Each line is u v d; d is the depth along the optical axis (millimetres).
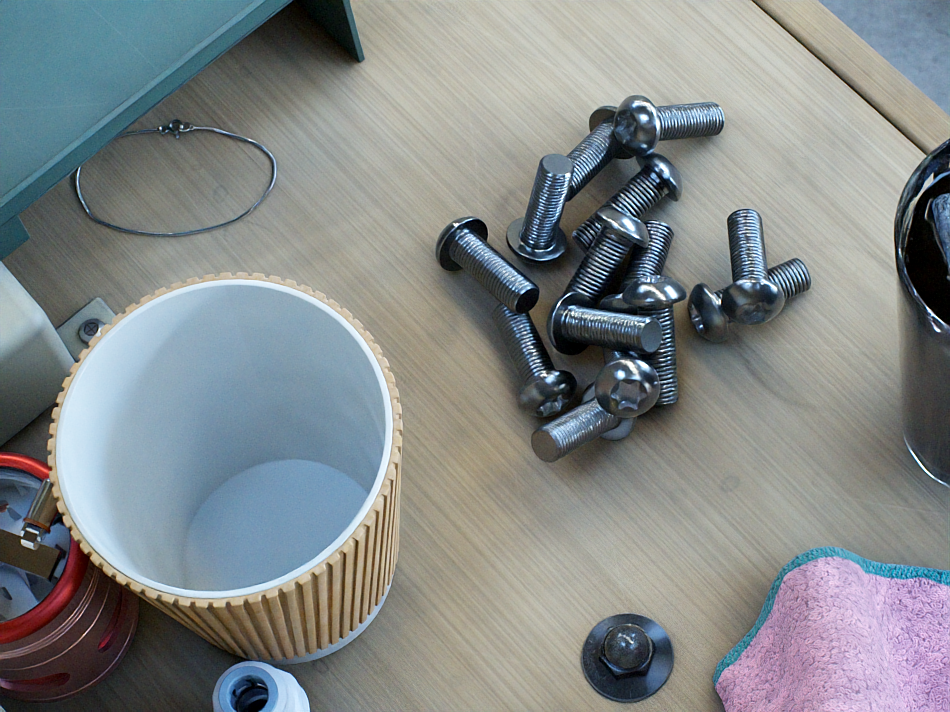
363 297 807
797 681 697
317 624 707
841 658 689
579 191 794
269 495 776
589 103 830
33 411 786
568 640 750
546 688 744
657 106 801
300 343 710
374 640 756
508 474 775
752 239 777
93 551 659
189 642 761
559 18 846
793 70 828
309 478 778
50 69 782
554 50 841
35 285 821
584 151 797
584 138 806
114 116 760
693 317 784
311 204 824
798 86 825
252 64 850
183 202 829
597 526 765
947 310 652
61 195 835
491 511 770
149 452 733
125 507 721
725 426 775
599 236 784
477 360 793
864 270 793
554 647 749
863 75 825
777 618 719
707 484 767
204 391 735
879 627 725
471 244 792
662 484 769
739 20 839
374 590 722
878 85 823
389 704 746
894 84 822
